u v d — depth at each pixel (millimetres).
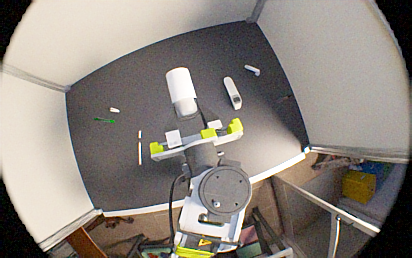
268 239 1327
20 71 280
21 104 306
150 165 605
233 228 154
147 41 628
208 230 151
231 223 158
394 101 152
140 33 553
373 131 243
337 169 1404
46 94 479
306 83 520
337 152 405
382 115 202
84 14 308
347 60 280
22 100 313
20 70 280
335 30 272
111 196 588
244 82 639
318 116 507
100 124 621
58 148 501
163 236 1338
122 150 610
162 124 621
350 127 343
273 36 601
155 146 243
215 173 147
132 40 575
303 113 608
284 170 1415
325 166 1188
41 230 203
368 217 712
